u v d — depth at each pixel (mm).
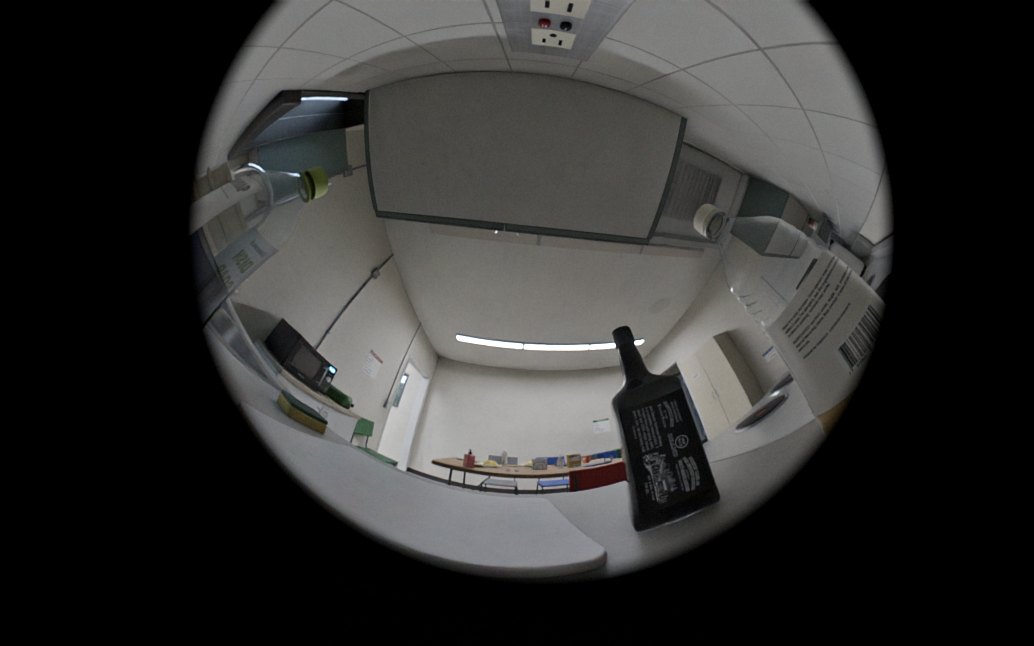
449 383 2927
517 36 96
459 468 647
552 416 2641
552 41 100
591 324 2741
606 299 2464
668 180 361
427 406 2327
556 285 2299
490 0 78
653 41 102
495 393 2963
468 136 318
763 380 839
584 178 362
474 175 354
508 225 410
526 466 1045
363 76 170
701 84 139
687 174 622
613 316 2671
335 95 188
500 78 269
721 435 152
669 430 91
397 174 341
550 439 2193
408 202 374
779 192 402
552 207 390
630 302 2532
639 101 286
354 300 1312
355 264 1370
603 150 336
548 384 3300
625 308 2593
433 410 2295
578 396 3064
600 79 247
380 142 303
